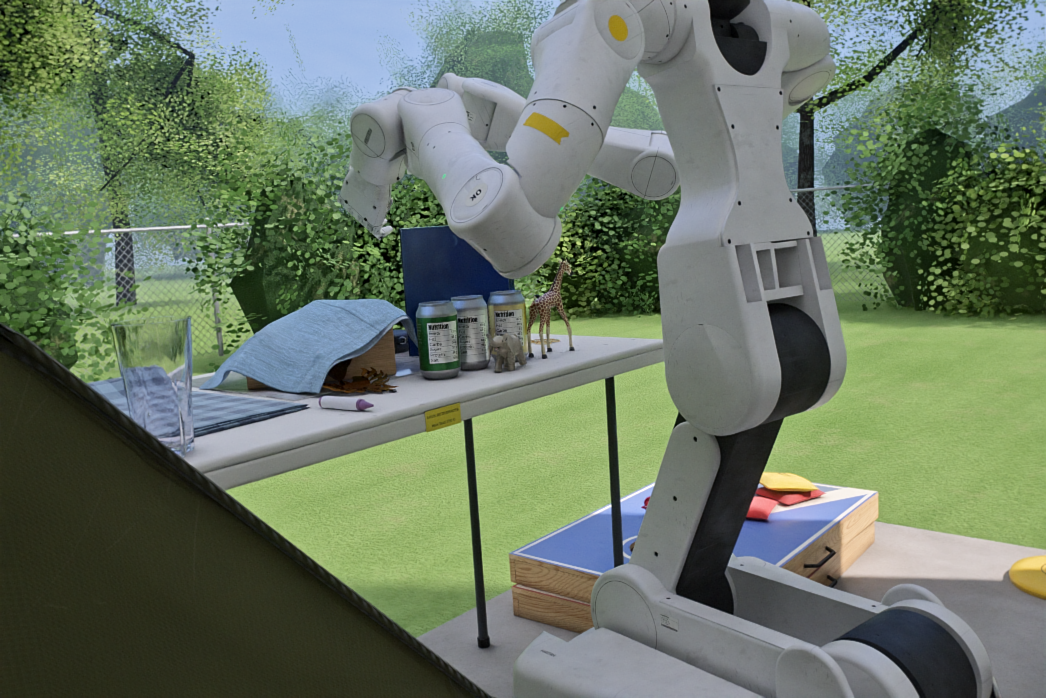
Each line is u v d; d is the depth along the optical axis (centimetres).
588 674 122.1
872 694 103.1
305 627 23.6
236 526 22.0
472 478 208.0
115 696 19.9
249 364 144.3
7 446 18.1
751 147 116.1
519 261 94.0
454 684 27.6
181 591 21.0
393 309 149.6
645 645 129.3
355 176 130.3
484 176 93.9
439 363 145.0
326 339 143.4
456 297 155.9
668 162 144.0
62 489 18.9
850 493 260.5
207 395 142.0
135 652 20.2
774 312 118.7
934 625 111.9
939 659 107.4
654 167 144.9
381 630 25.5
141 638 20.3
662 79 116.7
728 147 114.3
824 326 119.2
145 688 20.4
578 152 94.0
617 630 135.5
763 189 117.1
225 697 21.9
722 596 136.1
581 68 96.4
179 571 20.9
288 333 146.6
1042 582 222.5
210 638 21.5
